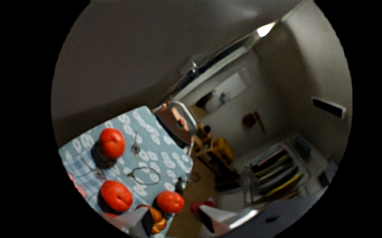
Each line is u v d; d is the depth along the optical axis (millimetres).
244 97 1660
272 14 231
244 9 171
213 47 428
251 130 1797
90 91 86
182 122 443
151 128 325
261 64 1423
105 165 88
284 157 763
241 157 1980
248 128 1799
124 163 147
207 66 4665
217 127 1919
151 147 270
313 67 335
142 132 276
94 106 123
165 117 405
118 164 128
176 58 310
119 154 122
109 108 205
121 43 91
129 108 360
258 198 679
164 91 591
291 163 622
